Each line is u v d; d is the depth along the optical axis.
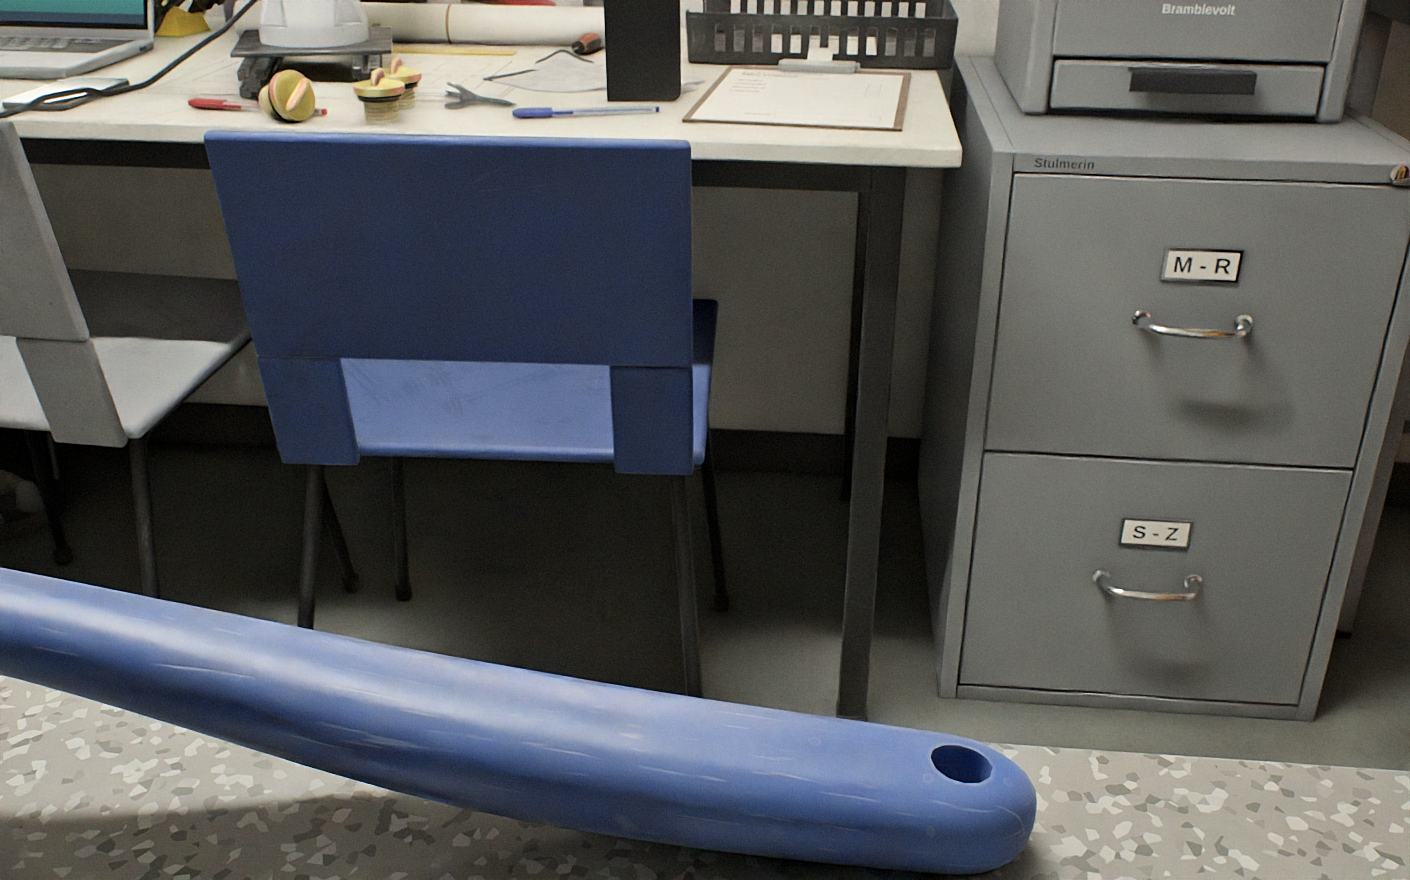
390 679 0.191
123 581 1.969
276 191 1.172
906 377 2.223
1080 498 1.591
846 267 2.153
